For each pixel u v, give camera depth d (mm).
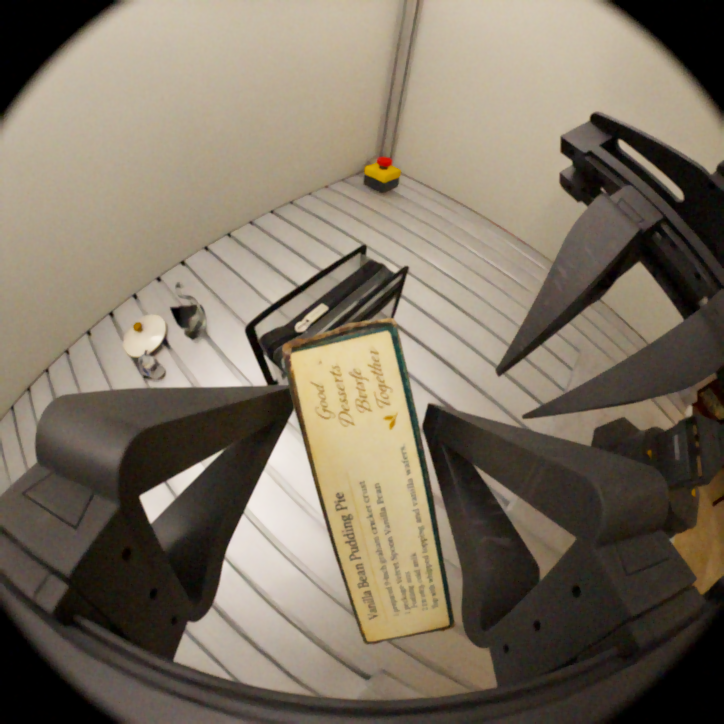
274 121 462
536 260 646
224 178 478
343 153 662
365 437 83
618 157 87
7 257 224
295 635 259
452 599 296
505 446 57
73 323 391
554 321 93
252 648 242
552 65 338
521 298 566
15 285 257
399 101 607
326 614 278
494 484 376
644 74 222
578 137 89
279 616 270
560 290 89
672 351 62
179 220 464
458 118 564
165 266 503
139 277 467
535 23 285
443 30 405
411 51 481
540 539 335
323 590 298
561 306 90
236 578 286
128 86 225
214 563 54
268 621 264
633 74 239
